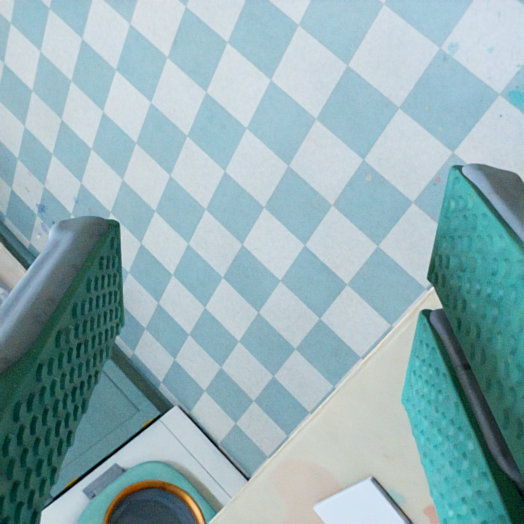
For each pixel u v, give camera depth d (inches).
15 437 3.37
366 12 57.68
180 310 89.38
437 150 58.63
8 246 105.79
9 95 93.95
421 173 60.41
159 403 98.31
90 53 80.61
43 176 96.59
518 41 51.24
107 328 5.15
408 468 28.35
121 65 78.21
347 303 71.49
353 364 74.36
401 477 28.80
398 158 61.22
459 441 4.46
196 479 90.64
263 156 70.66
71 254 4.62
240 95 69.38
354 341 72.97
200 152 75.95
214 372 90.13
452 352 5.03
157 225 85.46
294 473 33.12
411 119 58.98
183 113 75.21
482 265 4.18
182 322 90.12
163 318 92.36
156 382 99.56
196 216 80.44
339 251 69.44
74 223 5.05
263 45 65.31
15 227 106.81
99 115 84.01
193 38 70.21
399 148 60.77
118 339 101.28
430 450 5.05
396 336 26.08
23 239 106.75
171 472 87.76
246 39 66.24
